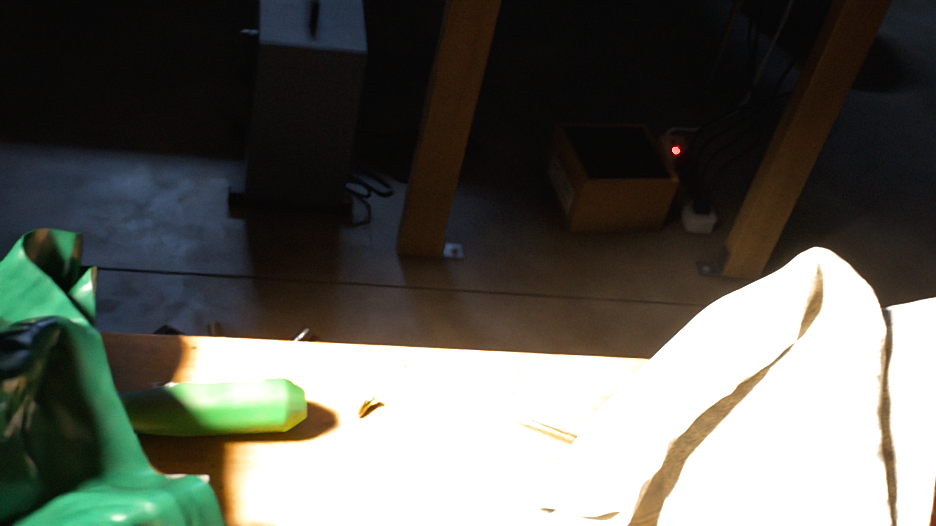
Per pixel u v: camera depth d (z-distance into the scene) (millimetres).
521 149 2294
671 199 2138
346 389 551
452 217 2100
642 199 2119
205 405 502
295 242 1971
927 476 490
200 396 504
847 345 539
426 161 1871
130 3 2403
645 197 2118
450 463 531
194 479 419
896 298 2177
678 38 2742
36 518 418
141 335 551
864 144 2556
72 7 2352
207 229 1953
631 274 2080
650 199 2124
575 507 490
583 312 1982
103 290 1807
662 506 484
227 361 550
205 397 504
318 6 1835
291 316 1844
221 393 506
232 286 1867
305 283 1904
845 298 570
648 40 2707
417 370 569
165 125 2133
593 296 2017
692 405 503
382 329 1861
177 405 500
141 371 535
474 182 2187
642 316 2004
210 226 1959
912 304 581
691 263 2136
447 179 1900
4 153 1993
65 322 454
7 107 2084
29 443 430
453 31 1721
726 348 554
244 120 2140
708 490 484
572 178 2110
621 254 2116
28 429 431
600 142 2159
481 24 1718
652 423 498
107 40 2292
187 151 2091
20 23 2278
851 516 471
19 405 423
